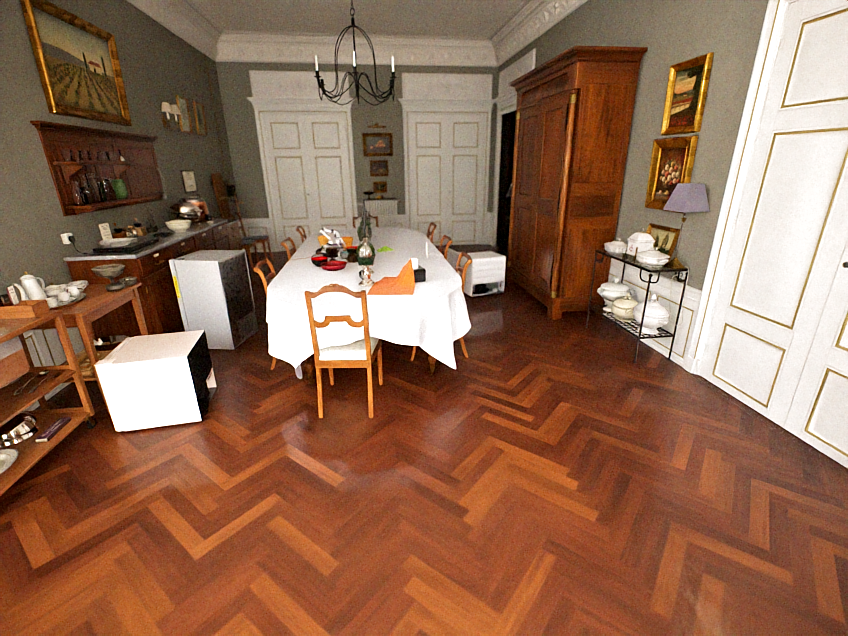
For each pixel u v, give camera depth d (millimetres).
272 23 6472
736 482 2236
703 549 1852
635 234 3674
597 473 2312
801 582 1703
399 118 7881
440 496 2164
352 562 1810
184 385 2695
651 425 2727
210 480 2293
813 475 2279
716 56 3018
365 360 2761
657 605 1621
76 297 2920
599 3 4437
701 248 3255
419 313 2815
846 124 2227
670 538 1908
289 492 2202
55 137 3351
